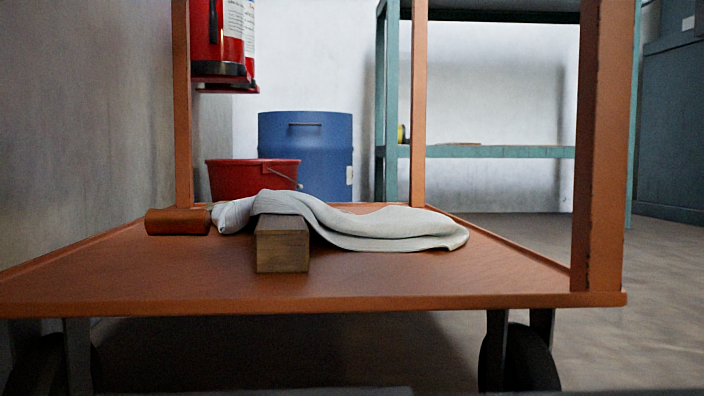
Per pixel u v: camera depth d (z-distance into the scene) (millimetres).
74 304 363
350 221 658
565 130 2460
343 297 378
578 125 408
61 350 409
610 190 391
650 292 1050
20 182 617
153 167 1145
